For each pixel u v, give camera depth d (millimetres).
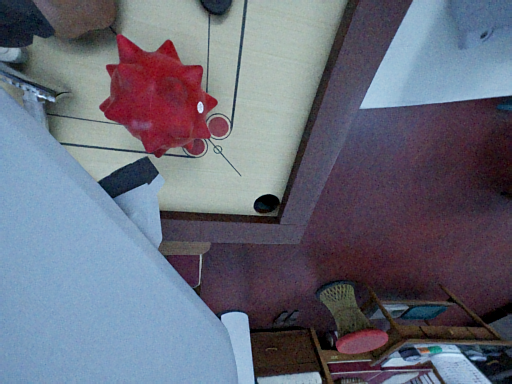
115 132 214
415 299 2046
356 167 1011
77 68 180
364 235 1350
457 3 278
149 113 136
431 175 1103
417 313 1856
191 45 179
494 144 1029
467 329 1583
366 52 183
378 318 1773
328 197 1108
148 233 62
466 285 1948
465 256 1642
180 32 173
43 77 182
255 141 240
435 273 1767
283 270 1480
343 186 1075
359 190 1106
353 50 181
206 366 52
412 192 1163
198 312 57
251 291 1602
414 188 1146
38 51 172
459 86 348
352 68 189
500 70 343
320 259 1455
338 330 1491
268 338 1947
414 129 925
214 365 55
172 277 53
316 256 1427
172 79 132
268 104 217
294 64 197
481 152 1049
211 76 195
